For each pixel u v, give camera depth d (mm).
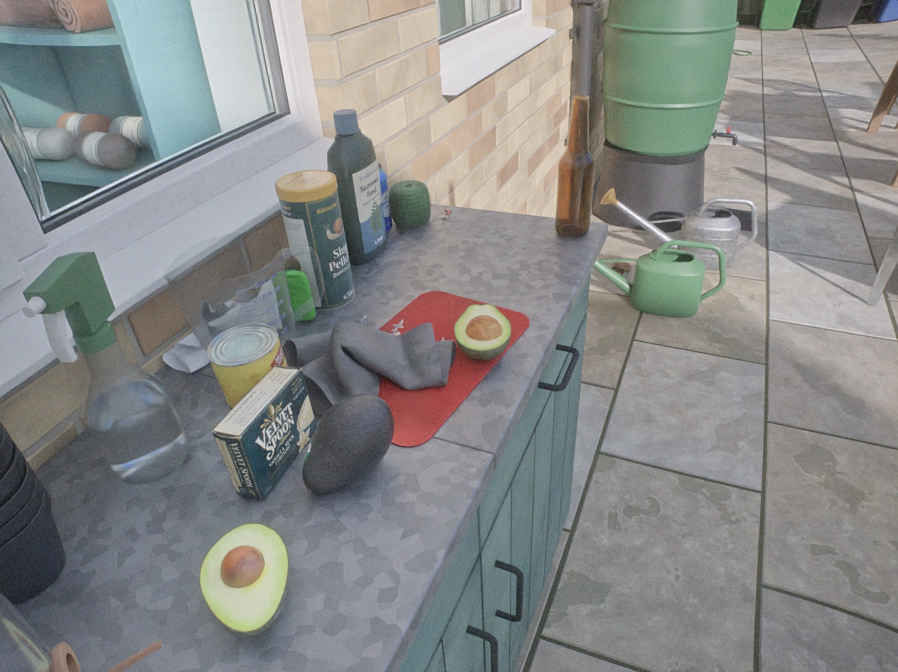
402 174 1331
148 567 544
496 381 732
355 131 913
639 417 1900
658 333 2262
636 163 2848
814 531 1504
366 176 943
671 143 2723
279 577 490
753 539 1503
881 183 3294
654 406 1937
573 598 1415
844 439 1753
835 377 1986
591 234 1042
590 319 2368
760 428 1821
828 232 2846
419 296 905
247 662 466
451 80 1479
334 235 838
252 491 595
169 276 747
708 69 2518
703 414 1891
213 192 901
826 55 6110
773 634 1297
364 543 554
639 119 2703
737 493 1628
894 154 3645
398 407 701
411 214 1090
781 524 1531
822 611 1332
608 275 2410
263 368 640
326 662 464
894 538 1474
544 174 2431
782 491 1618
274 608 467
